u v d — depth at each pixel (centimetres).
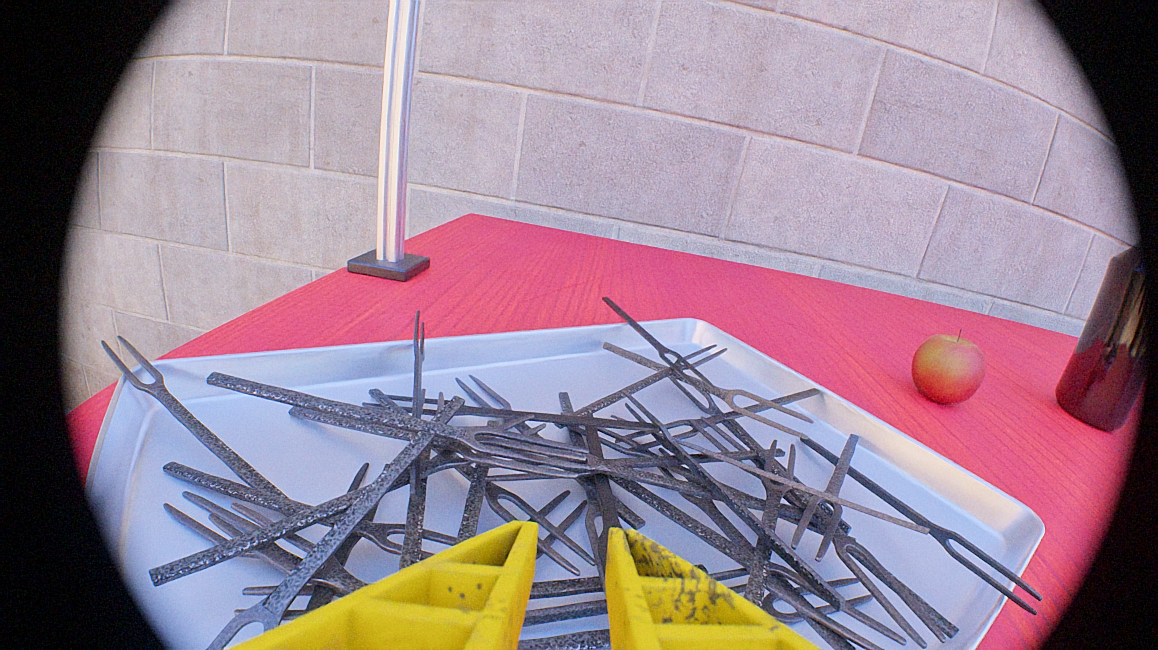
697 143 82.3
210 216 89.8
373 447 22.1
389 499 19.3
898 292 90.7
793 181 83.9
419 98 81.0
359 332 33.0
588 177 85.2
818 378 39.9
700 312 51.4
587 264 62.4
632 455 23.9
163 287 96.7
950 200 83.5
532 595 15.2
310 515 15.3
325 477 19.6
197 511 16.2
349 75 79.6
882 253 87.9
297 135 83.7
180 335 100.6
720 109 80.1
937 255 87.5
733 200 86.1
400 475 17.1
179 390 21.7
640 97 80.3
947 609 18.1
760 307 57.6
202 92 80.7
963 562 18.4
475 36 77.0
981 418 37.9
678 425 27.5
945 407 38.8
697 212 86.8
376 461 21.2
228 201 88.8
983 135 78.8
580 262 62.8
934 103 77.5
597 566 16.8
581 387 31.1
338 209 88.7
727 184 84.7
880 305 71.5
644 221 87.7
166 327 100.0
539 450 19.0
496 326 38.3
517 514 19.9
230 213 89.6
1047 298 89.5
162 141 84.2
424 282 45.0
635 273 62.5
